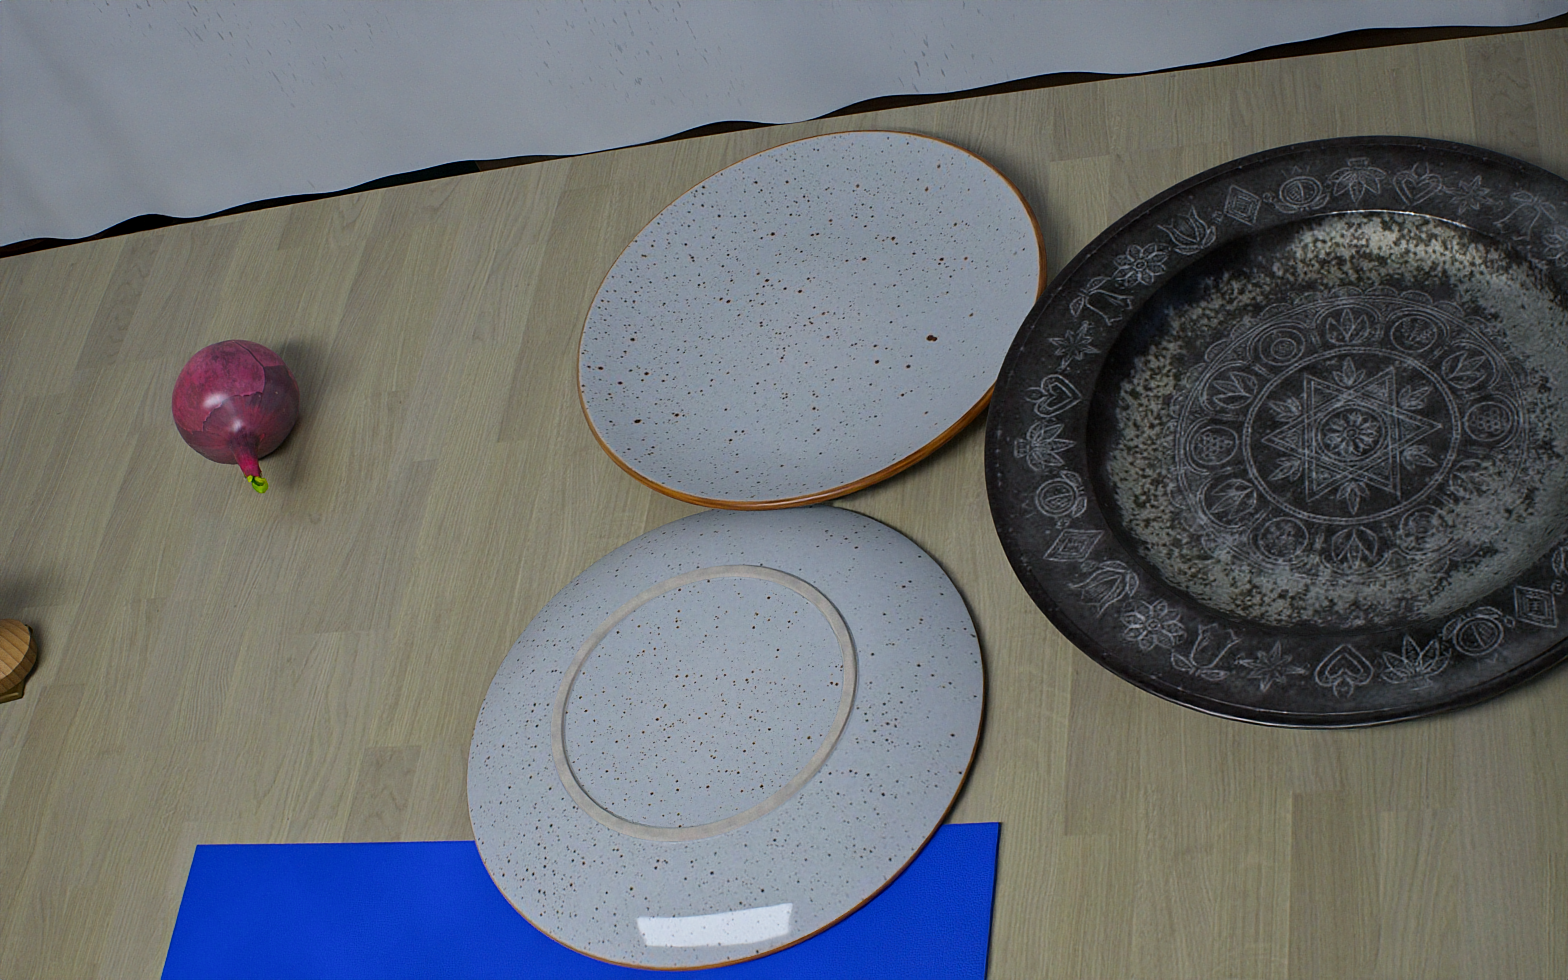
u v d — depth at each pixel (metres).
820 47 1.244
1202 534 1.019
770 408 1.144
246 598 1.198
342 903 1.048
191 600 1.211
